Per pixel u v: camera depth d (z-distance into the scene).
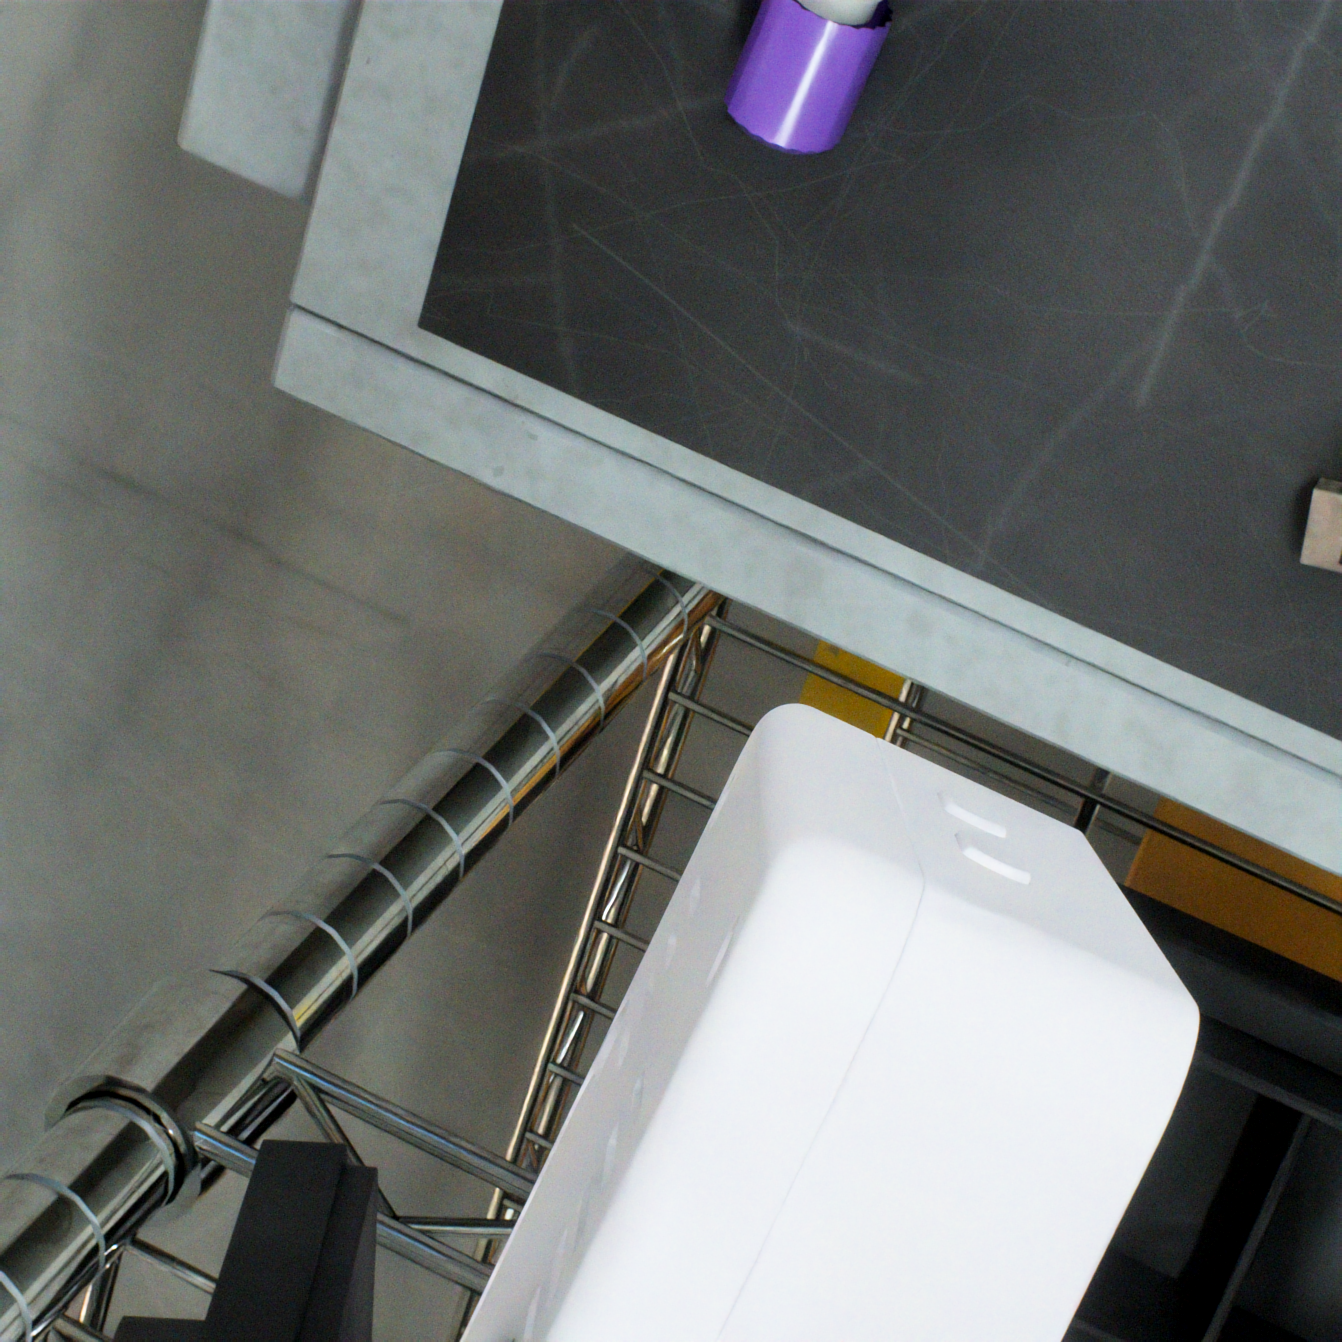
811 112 0.525
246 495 1.756
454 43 0.561
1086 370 0.543
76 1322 0.736
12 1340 0.655
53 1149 0.688
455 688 1.755
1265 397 0.534
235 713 1.812
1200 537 0.547
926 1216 0.196
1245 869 0.985
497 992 1.821
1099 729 0.567
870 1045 0.195
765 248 0.555
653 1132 0.197
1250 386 0.534
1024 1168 0.195
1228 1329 1.019
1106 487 0.549
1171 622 0.554
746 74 0.526
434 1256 0.691
